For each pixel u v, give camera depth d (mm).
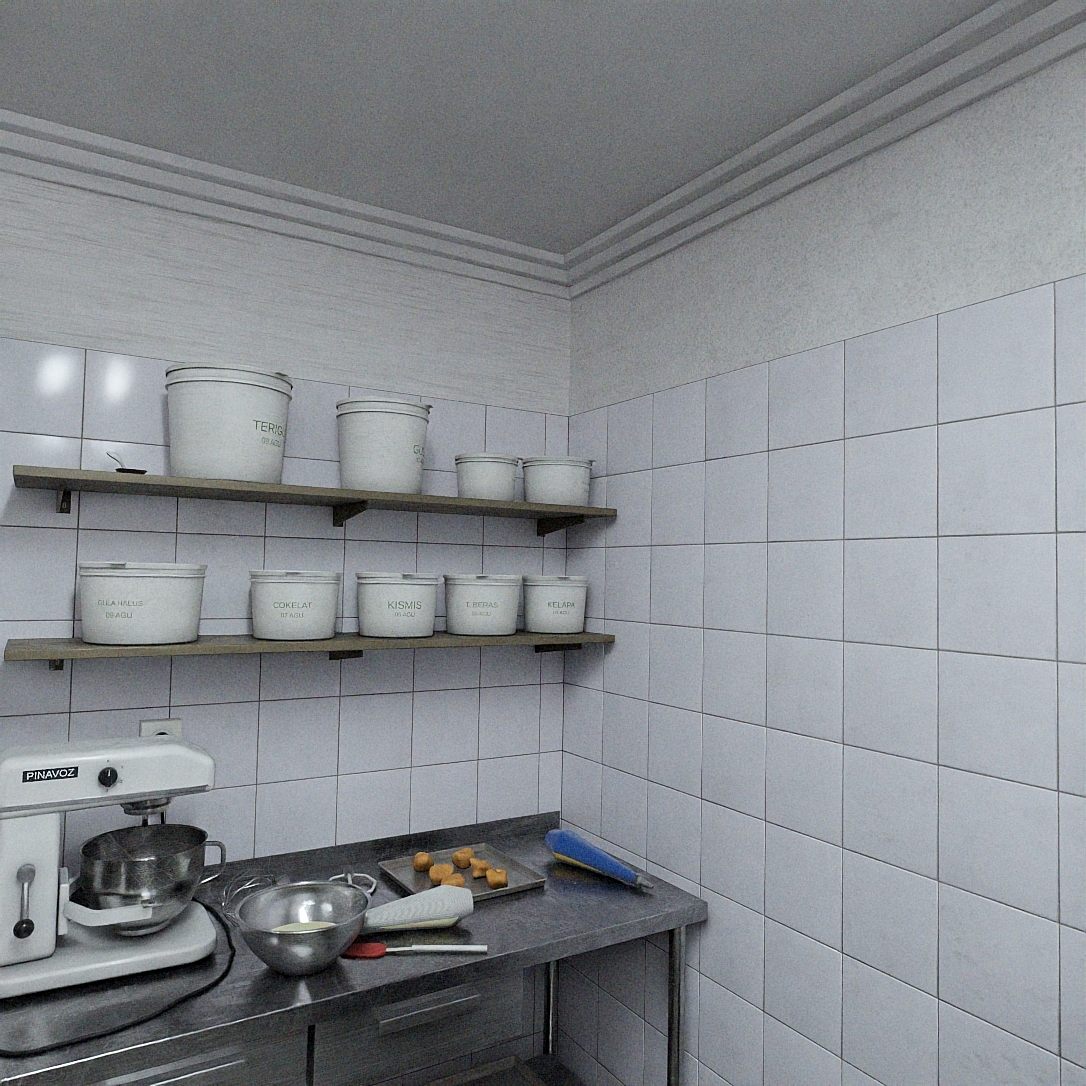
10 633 1752
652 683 2124
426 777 2237
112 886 1496
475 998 1571
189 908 1701
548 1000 2324
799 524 1737
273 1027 1384
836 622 1647
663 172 1917
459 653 2298
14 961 1441
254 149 1849
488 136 1775
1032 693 1321
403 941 1658
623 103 1641
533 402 2451
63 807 1480
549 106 1657
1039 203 1346
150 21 1423
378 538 2184
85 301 1846
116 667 1855
